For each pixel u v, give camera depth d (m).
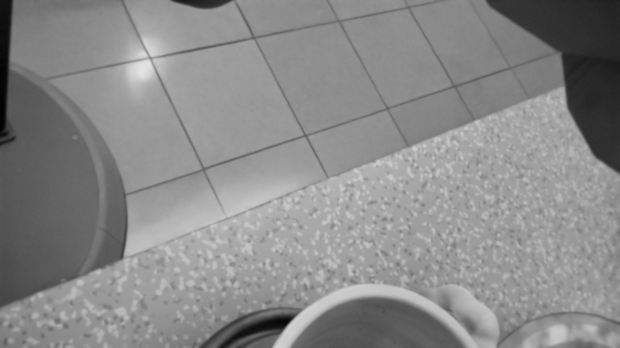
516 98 1.939
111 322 0.249
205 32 1.482
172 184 1.278
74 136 0.951
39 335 0.235
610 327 0.356
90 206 0.917
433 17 1.916
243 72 1.485
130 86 1.328
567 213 0.408
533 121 0.433
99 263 0.907
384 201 0.341
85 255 0.885
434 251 0.342
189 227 1.255
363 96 1.637
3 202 0.863
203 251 0.280
